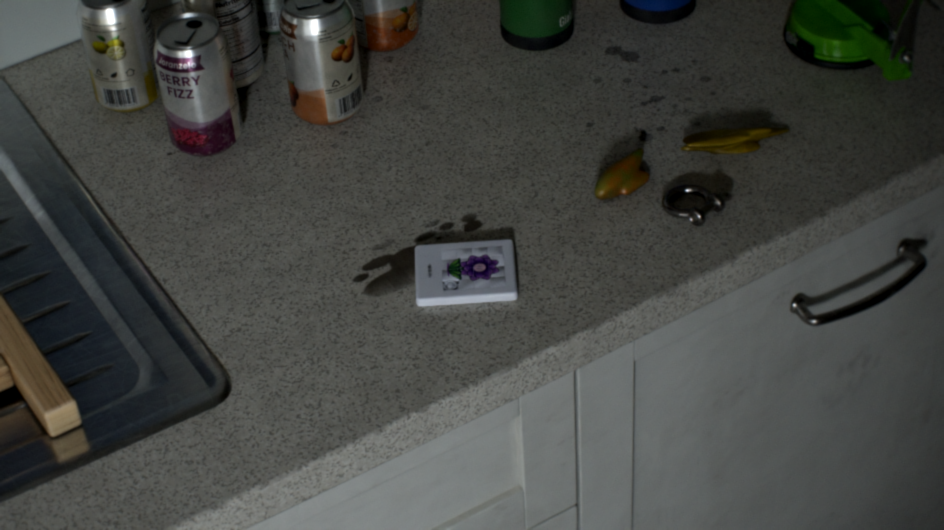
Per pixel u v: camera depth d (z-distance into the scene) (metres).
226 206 1.538
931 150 1.521
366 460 1.330
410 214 1.510
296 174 1.565
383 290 1.438
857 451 1.788
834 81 1.608
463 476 1.464
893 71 1.560
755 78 1.621
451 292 1.419
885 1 1.703
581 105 1.609
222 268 1.476
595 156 1.551
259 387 1.365
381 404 1.341
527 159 1.555
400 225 1.500
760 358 1.599
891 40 1.561
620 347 1.418
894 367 1.736
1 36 1.709
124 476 1.304
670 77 1.632
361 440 1.316
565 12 1.663
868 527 1.894
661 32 1.689
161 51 1.528
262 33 1.734
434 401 1.339
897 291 1.572
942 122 1.550
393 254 1.472
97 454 1.318
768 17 1.695
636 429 1.557
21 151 1.620
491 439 1.456
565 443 1.499
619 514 1.602
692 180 1.515
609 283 1.424
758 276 1.464
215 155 1.595
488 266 1.439
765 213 1.474
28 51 1.734
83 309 1.455
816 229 1.471
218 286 1.459
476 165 1.554
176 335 1.412
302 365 1.380
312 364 1.380
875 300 1.561
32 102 1.683
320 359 1.384
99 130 1.639
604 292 1.416
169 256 1.493
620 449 1.546
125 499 1.286
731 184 1.507
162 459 1.314
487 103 1.623
